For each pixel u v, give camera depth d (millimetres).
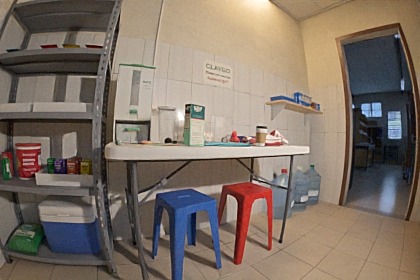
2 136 600
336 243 954
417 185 776
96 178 707
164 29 1193
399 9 659
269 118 1733
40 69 736
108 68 946
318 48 1906
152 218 1206
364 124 4240
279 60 1821
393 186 1891
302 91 2047
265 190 1041
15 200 684
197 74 1342
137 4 1067
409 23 614
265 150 844
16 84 678
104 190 1040
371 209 1343
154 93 1191
